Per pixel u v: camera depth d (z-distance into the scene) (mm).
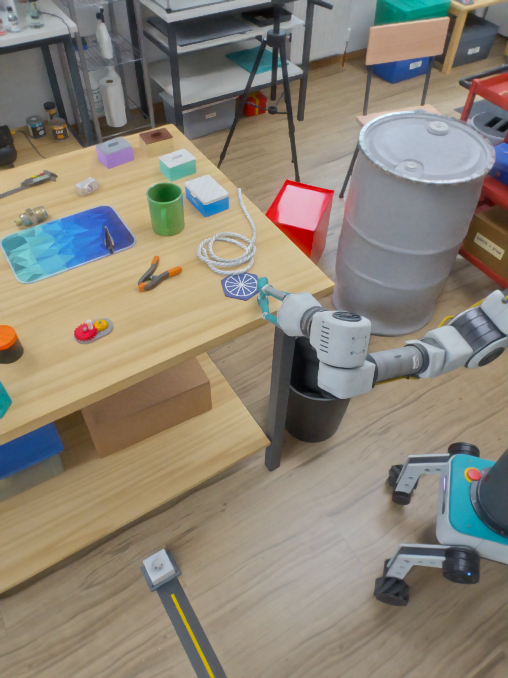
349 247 2071
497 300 1015
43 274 1172
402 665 1490
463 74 3896
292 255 1231
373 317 2229
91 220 1296
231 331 1082
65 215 1312
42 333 1068
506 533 1320
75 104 3137
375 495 1809
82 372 1008
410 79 3829
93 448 1660
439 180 1696
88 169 1441
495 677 1475
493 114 2700
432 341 1018
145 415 1594
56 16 2376
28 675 1459
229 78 3092
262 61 3233
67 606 1571
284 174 3030
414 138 1869
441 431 1973
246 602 1587
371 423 1990
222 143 3231
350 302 2260
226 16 3003
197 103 2946
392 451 1916
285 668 1480
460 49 3864
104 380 997
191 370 1661
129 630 1534
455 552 1357
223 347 2211
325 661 1493
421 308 2167
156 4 2632
